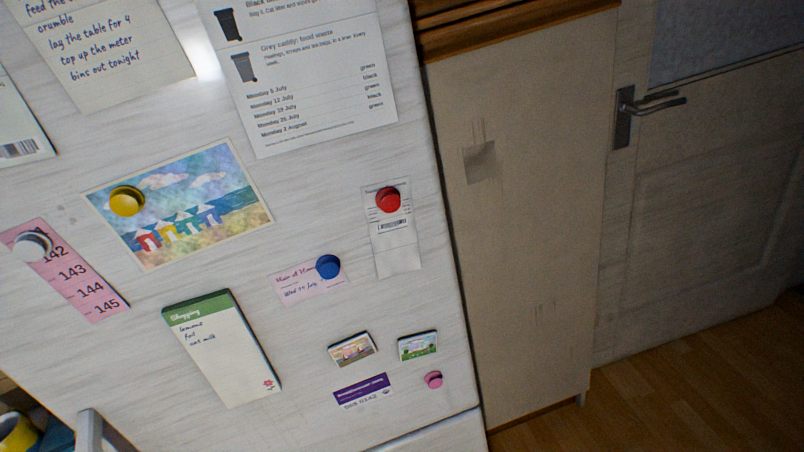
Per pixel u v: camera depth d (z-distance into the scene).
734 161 1.195
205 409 0.606
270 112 0.419
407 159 0.487
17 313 0.458
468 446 0.852
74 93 0.366
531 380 1.282
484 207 0.896
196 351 0.535
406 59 0.429
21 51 0.345
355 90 0.429
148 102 0.388
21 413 0.904
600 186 0.953
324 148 0.454
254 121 0.419
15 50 0.344
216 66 0.388
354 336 0.610
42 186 0.401
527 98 0.792
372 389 0.679
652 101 1.023
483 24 0.691
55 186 0.404
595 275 1.108
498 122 0.801
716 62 1.025
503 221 0.930
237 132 0.422
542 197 0.924
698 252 1.371
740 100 1.083
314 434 0.701
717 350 1.549
